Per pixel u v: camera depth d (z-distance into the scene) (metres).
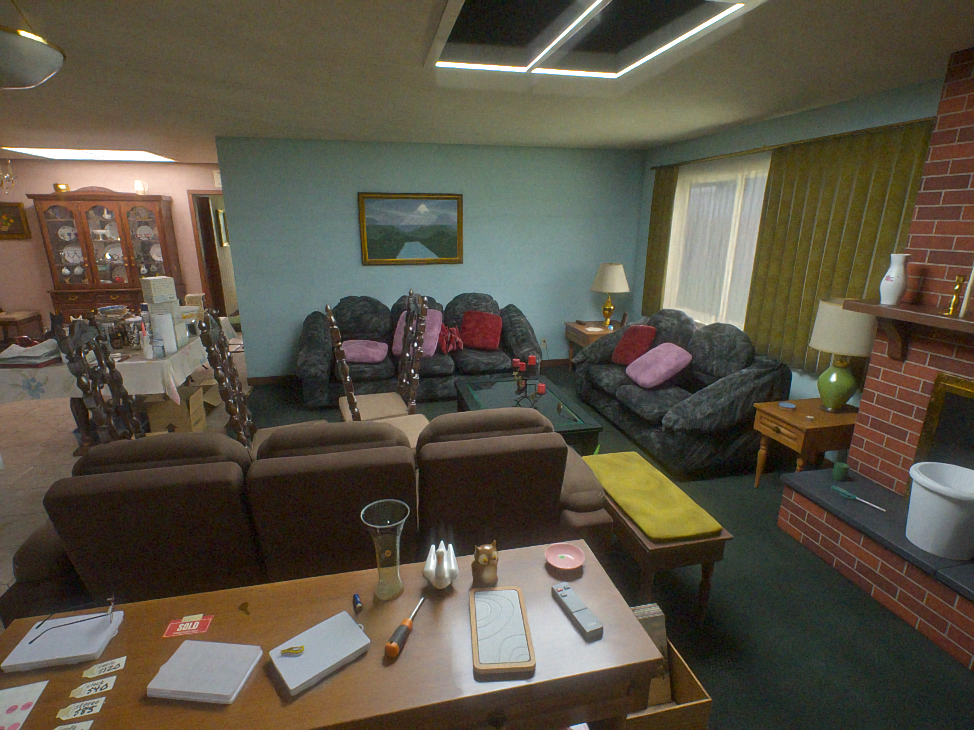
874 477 2.705
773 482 3.359
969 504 2.001
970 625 1.947
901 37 2.098
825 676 1.933
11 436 4.054
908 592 2.171
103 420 2.404
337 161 4.889
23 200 6.504
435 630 1.214
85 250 6.502
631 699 1.176
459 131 4.356
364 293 5.292
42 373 3.302
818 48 2.234
